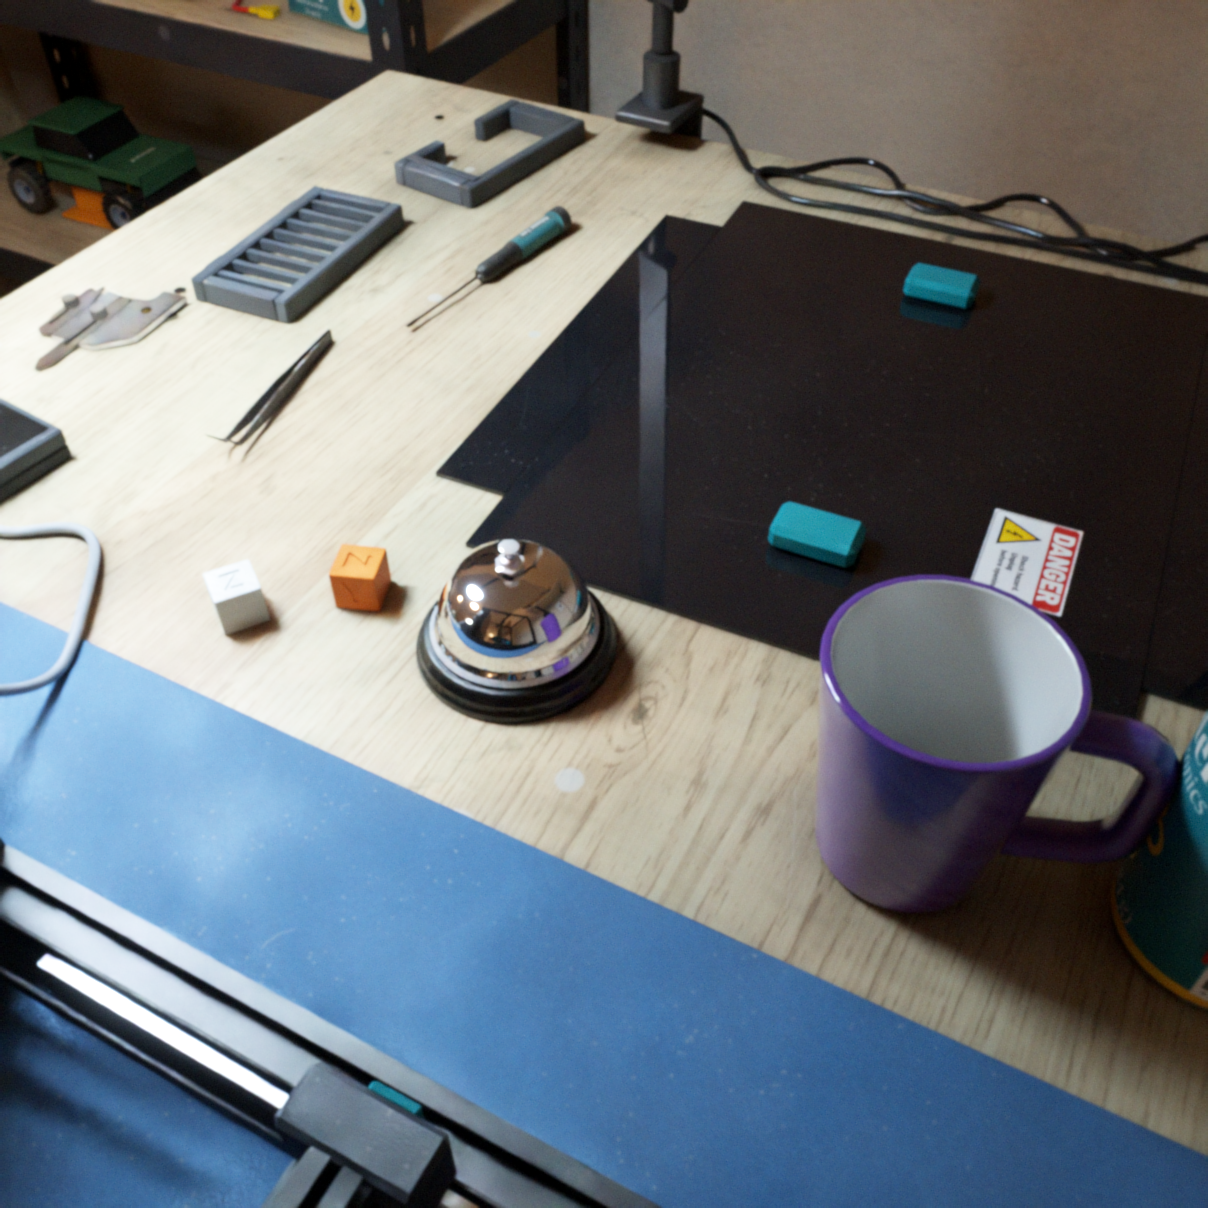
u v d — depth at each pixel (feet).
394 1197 0.950
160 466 1.928
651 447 1.946
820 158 4.436
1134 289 2.297
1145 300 2.268
